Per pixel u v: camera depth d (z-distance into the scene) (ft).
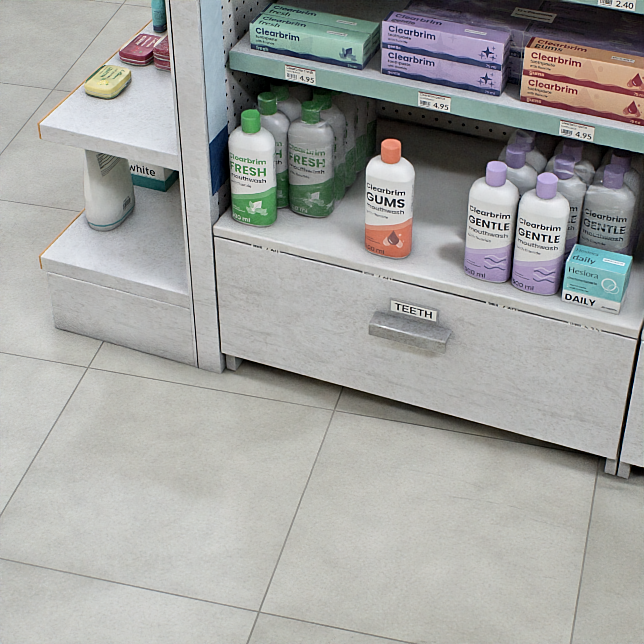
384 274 7.187
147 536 7.152
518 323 7.033
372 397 7.959
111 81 7.735
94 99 7.714
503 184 6.742
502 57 6.592
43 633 6.675
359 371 7.666
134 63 7.998
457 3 6.867
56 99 10.569
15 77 10.835
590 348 6.947
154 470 7.519
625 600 6.809
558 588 6.871
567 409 7.241
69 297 8.242
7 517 7.259
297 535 7.152
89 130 7.461
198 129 7.105
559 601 6.808
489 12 6.791
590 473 7.481
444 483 7.431
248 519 7.239
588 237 6.888
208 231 7.494
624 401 7.062
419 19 6.742
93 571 6.973
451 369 7.393
